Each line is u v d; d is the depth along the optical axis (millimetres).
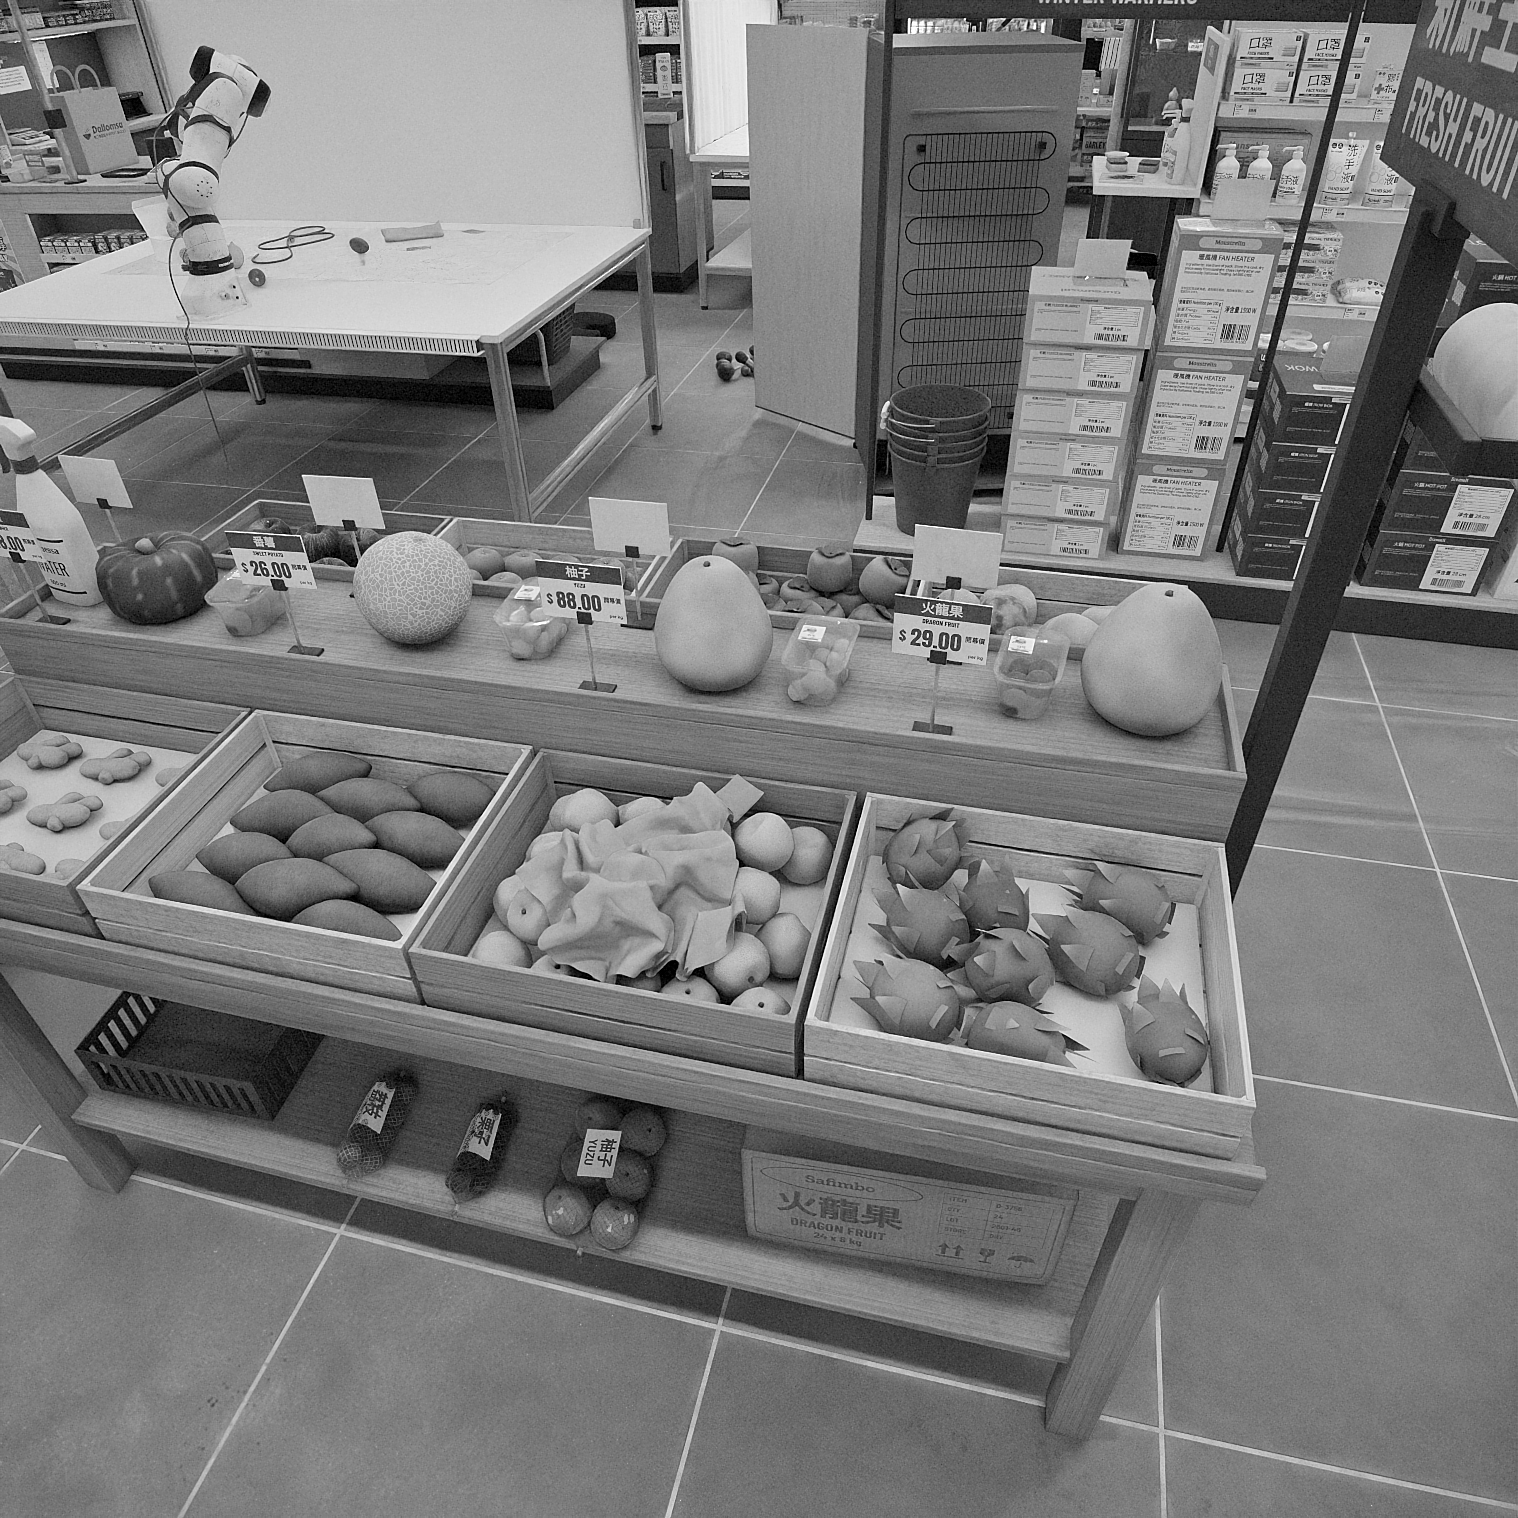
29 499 1380
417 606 1286
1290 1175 1676
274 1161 1516
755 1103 1023
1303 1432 1385
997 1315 1327
